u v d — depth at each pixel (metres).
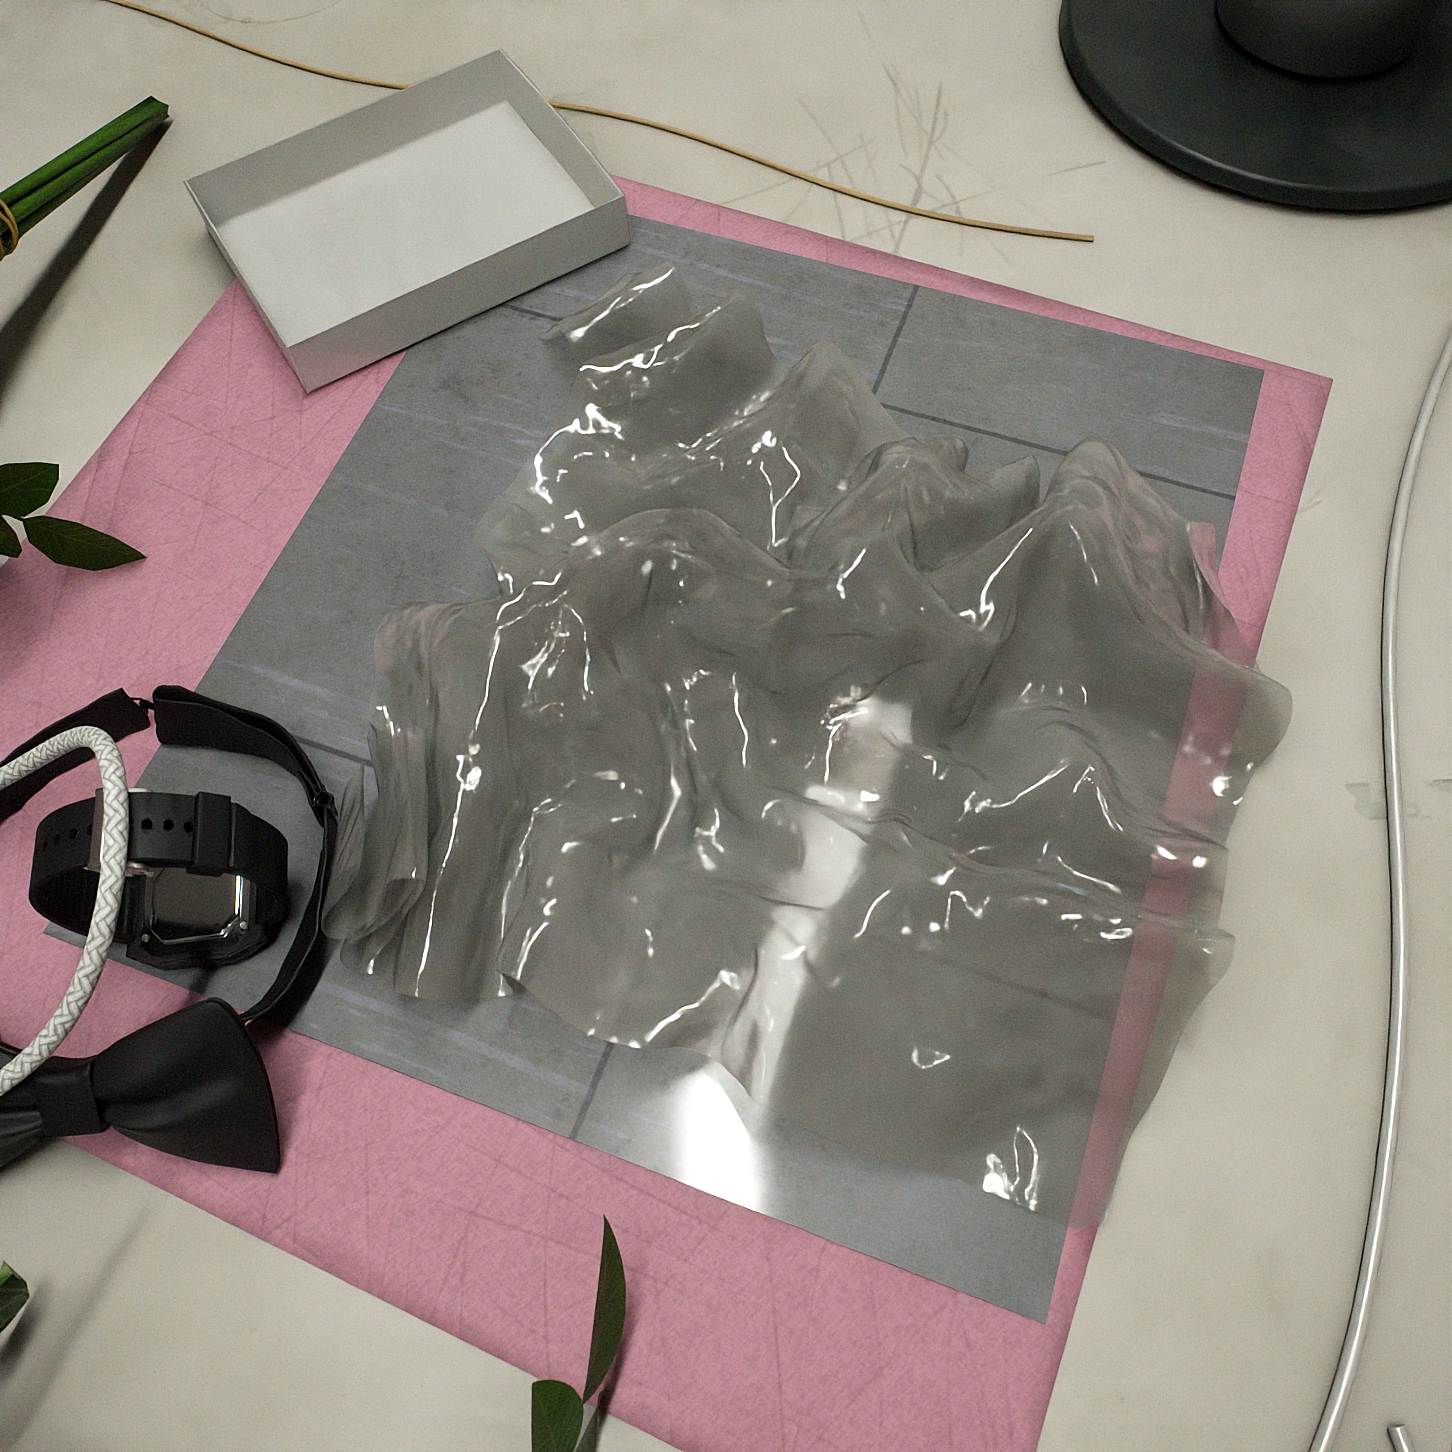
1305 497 0.473
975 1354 0.346
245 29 0.614
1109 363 0.503
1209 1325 0.348
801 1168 0.368
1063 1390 0.342
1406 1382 0.341
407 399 0.504
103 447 0.498
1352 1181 0.364
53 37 0.615
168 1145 0.361
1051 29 0.598
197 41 0.611
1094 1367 0.344
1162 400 0.494
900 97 0.580
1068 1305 0.351
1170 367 0.501
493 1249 0.361
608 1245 0.334
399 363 0.513
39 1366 0.351
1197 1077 0.378
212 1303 0.357
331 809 0.401
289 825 0.422
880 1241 0.359
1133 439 0.485
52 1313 0.357
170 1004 0.396
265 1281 0.359
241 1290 0.359
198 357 0.518
